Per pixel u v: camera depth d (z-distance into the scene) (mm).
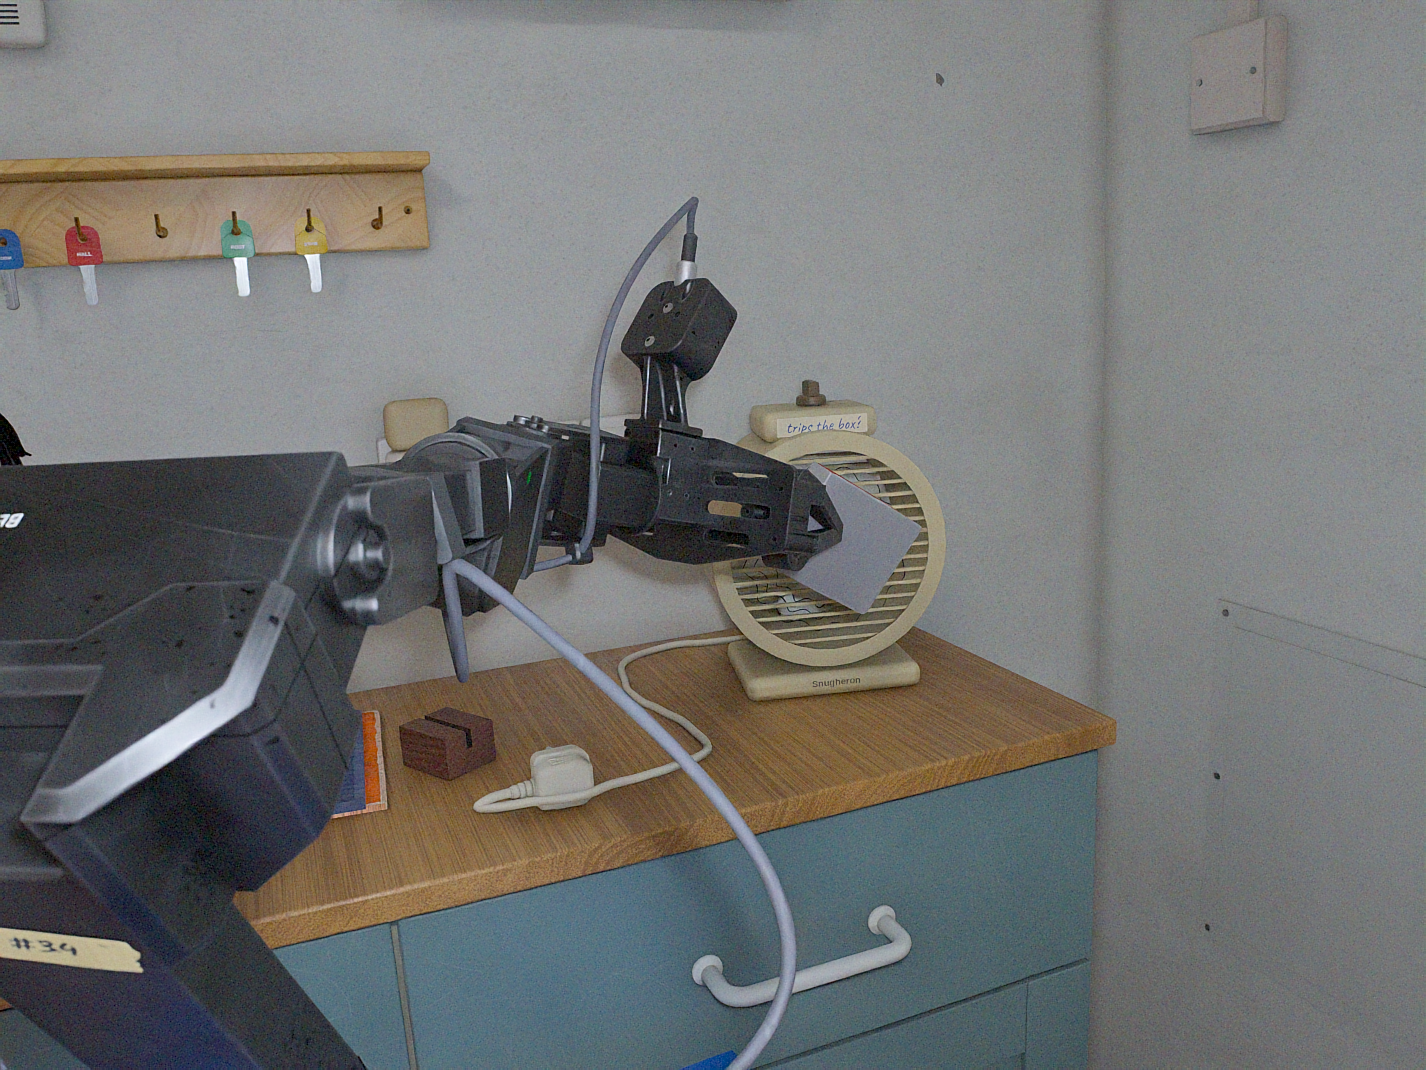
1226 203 1007
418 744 768
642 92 949
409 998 641
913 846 760
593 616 1016
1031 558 1193
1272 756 1034
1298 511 978
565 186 938
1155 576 1154
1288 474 983
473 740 769
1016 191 1107
